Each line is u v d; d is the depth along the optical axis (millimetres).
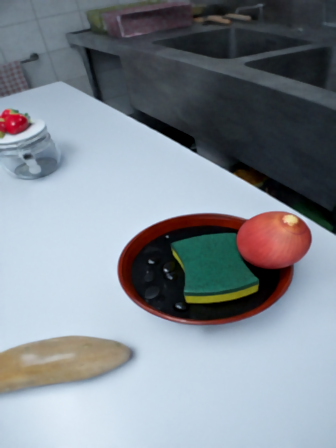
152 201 566
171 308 364
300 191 924
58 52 1599
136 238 424
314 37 1162
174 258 416
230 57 1465
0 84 1502
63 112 871
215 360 357
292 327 378
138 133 743
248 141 976
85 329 399
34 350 329
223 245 386
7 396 338
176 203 557
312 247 464
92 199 583
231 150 1070
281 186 1500
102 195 589
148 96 1280
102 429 307
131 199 574
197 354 365
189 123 1169
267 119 859
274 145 898
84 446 294
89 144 726
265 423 300
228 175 601
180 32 1331
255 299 363
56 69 1661
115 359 339
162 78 1126
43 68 1623
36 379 321
